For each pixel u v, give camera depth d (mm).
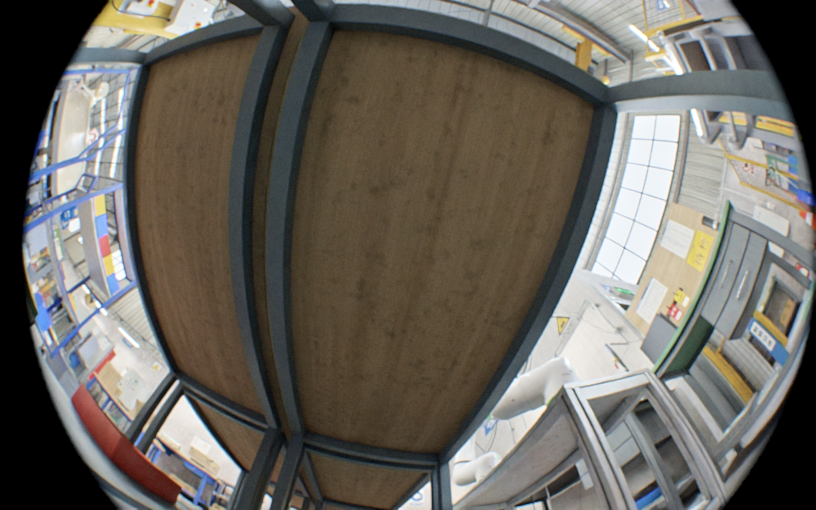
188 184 411
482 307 516
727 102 82
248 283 470
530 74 355
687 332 656
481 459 940
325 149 405
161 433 2045
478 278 493
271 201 395
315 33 293
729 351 897
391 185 430
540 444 454
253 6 194
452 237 463
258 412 700
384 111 385
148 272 494
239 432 806
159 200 417
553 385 616
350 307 515
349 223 453
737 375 658
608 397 401
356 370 582
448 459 716
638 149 4717
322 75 356
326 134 396
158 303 536
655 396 369
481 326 534
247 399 672
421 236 462
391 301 509
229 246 424
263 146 396
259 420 669
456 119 391
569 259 437
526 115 384
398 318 524
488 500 763
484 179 427
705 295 595
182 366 648
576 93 353
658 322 1017
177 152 380
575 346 2138
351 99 375
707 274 587
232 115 368
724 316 452
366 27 310
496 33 298
